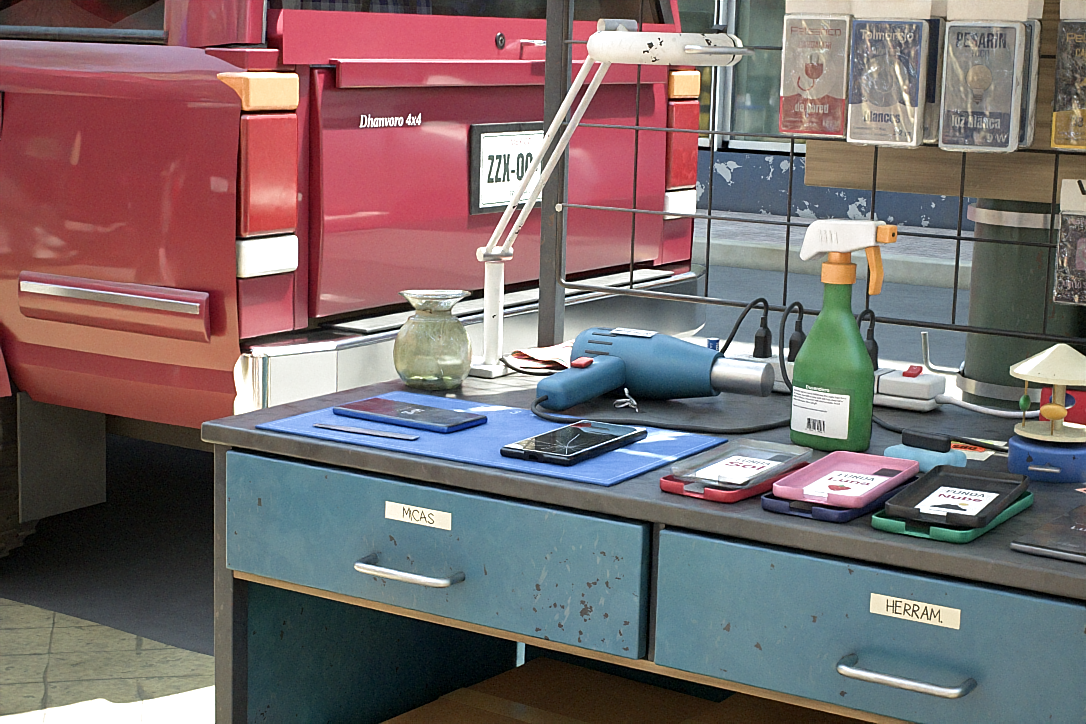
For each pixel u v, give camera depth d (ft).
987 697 4.910
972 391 7.348
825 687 5.156
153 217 11.221
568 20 7.622
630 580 5.444
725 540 5.277
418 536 5.832
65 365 11.843
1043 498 5.534
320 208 11.509
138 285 11.341
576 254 14.113
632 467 5.738
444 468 5.754
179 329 11.175
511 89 13.163
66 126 11.519
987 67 6.366
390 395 6.756
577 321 13.716
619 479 5.579
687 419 6.530
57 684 11.230
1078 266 6.545
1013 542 4.940
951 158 7.193
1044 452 5.729
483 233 13.007
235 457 6.192
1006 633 4.861
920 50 6.484
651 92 14.811
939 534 5.015
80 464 12.630
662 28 14.979
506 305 12.960
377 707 7.170
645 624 5.487
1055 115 6.426
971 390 7.353
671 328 14.944
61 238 11.628
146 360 11.498
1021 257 7.167
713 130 7.348
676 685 7.612
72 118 11.491
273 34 11.173
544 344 7.914
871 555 5.040
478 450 5.911
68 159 11.521
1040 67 6.969
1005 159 7.083
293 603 6.668
